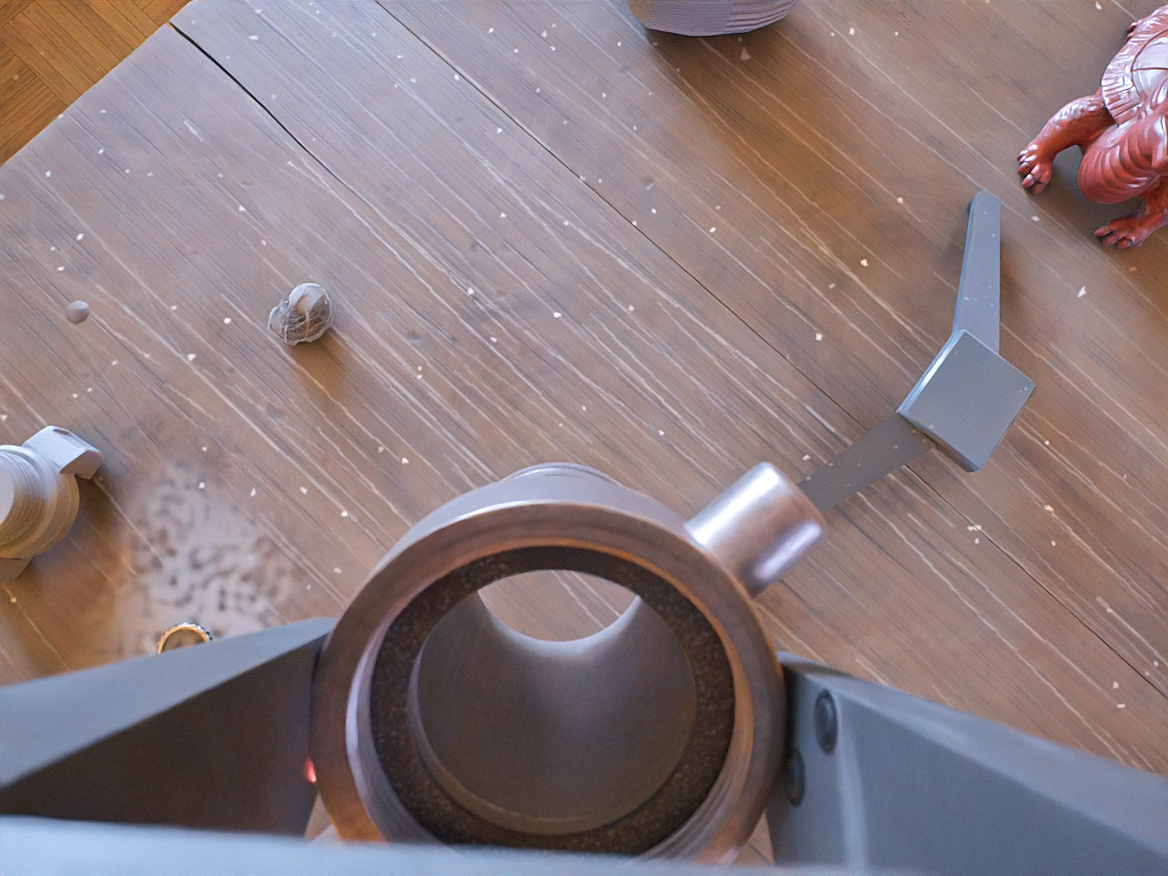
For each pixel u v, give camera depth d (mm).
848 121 331
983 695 296
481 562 116
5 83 1123
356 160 319
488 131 324
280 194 315
